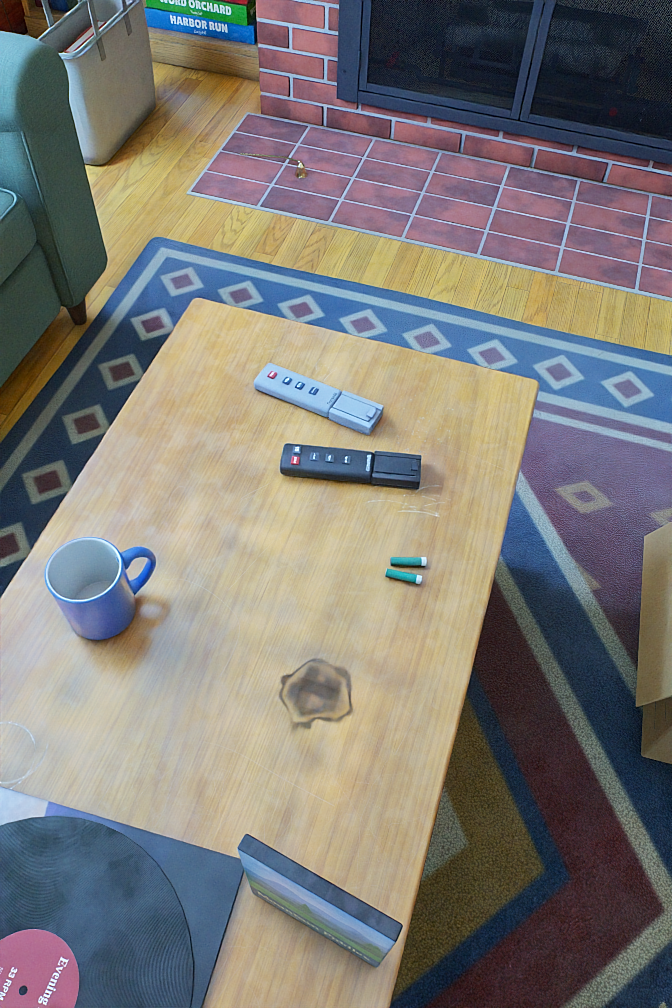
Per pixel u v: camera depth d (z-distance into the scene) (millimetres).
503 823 1209
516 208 2113
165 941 727
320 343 1191
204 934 733
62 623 916
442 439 1089
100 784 813
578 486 1582
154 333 1804
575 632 1397
